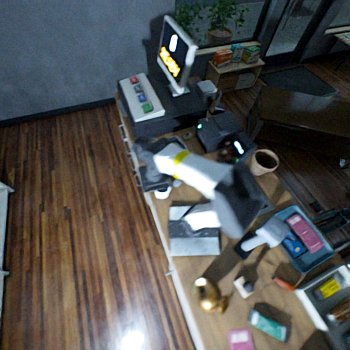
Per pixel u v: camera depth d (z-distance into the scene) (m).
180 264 0.639
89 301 1.326
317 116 1.877
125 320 1.279
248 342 0.536
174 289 1.390
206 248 0.662
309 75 3.113
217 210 0.335
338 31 3.023
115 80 2.258
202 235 0.676
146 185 0.594
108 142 2.123
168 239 0.682
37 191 1.758
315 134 2.132
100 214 1.669
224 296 0.555
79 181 1.837
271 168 0.792
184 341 1.236
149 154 0.445
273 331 0.542
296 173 2.019
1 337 1.202
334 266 0.651
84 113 2.359
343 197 1.887
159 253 1.519
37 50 1.732
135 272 1.437
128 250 1.520
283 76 3.056
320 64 3.341
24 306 1.293
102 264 1.456
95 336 1.227
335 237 1.662
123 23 1.821
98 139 2.140
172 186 0.801
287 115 1.863
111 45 1.935
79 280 1.391
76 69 1.992
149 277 1.424
